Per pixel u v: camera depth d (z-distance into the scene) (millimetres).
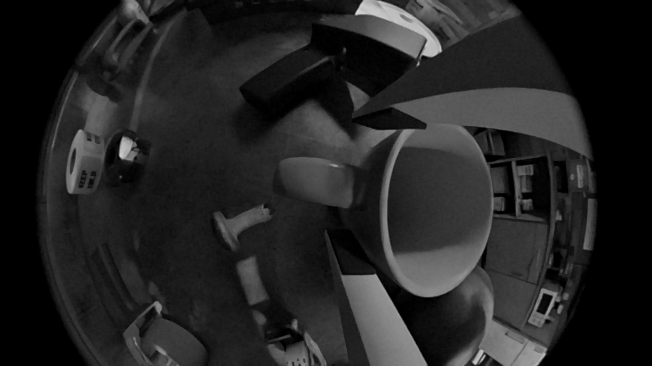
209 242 147
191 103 139
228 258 150
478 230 73
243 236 152
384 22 105
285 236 157
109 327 89
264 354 156
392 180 153
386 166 55
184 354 103
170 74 131
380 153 63
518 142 892
